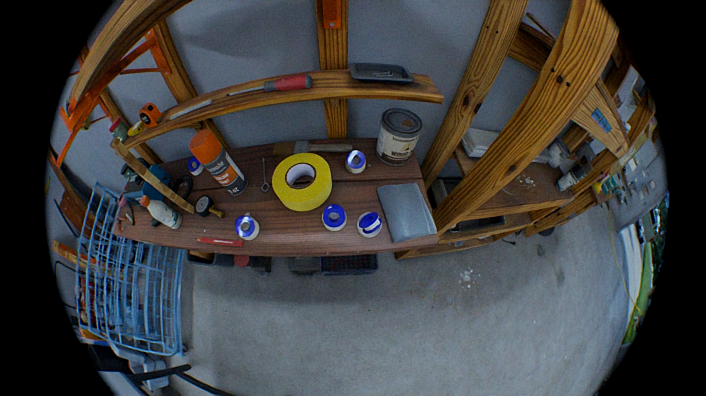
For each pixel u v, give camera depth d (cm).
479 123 55.7
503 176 31.8
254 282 112.0
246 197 45.1
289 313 104.1
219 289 105.7
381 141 47.1
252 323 97.4
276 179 42.2
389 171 50.6
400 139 42.4
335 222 40.6
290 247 39.6
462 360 86.4
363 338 98.6
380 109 51.7
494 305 105.7
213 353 79.1
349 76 34.1
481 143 51.7
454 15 24.8
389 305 109.9
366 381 82.7
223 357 79.5
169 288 96.6
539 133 20.7
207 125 43.2
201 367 69.1
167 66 21.8
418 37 31.5
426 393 75.2
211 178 47.7
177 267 94.2
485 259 124.7
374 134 61.0
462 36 29.4
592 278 96.7
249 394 67.1
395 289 115.2
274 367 83.1
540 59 24.8
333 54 32.6
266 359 85.4
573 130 46.3
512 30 18.8
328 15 23.0
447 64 37.3
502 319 98.9
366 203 45.6
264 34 27.9
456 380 78.1
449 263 124.0
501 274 117.7
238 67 33.5
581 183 45.8
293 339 95.4
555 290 102.8
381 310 108.2
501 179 32.5
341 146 52.3
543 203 52.0
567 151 49.1
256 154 52.4
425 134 61.6
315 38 31.3
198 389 55.3
